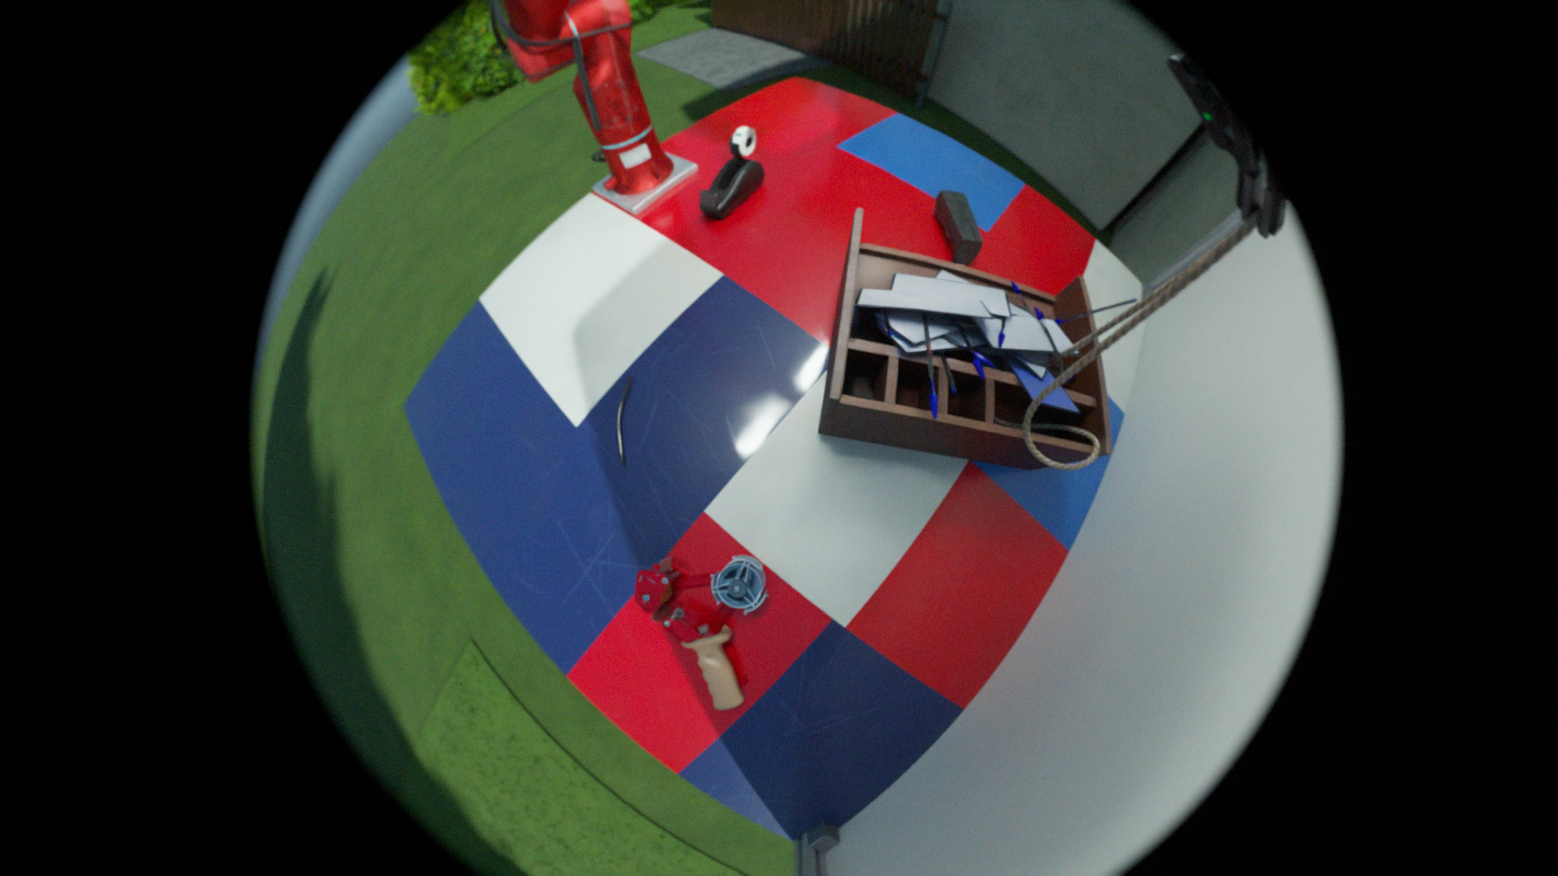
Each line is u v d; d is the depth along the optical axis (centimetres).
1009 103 165.6
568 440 48.9
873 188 61.8
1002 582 44.8
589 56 29.7
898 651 42.7
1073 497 47.7
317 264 213.4
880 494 47.8
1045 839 13.9
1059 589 42.1
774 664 42.2
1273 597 10.0
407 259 177.4
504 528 45.4
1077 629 33.7
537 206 179.8
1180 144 83.4
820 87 73.8
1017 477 48.4
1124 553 34.3
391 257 181.1
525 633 120.4
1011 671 38.6
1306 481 10.1
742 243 57.5
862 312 43.9
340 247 208.0
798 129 67.1
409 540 126.3
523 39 18.0
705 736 39.2
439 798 75.4
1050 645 35.9
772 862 94.1
